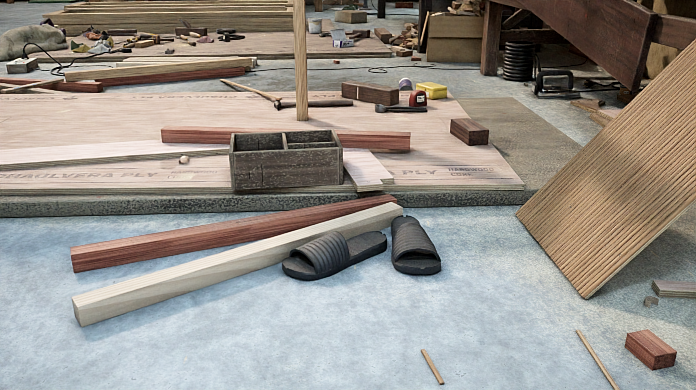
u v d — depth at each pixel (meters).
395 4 7.822
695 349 1.077
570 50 4.280
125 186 1.661
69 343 1.101
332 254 1.330
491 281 1.305
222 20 5.165
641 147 1.386
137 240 1.394
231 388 0.986
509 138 2.143
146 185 1.668
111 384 0.995
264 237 1.502
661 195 1.238
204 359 1.057
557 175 1.586
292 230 1.527
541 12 2.438
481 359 1.054
